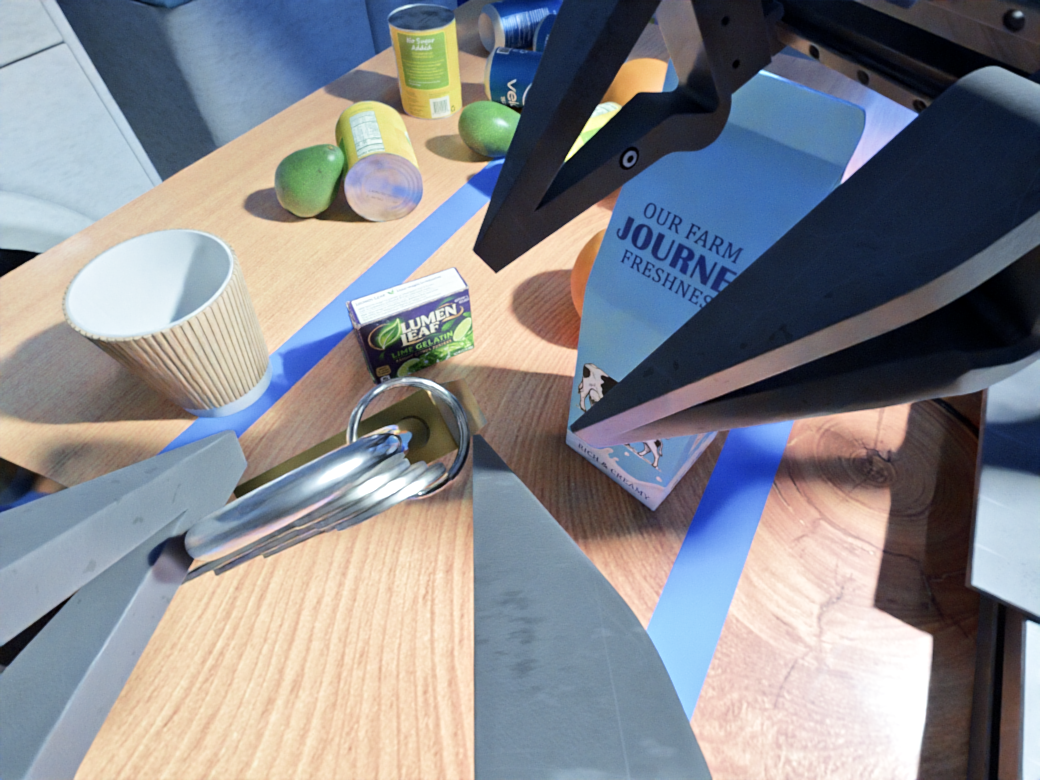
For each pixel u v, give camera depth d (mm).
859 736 299
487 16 749
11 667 82
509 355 458
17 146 582
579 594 65
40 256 527
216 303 342
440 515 373
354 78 749
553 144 126
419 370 448
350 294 500
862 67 114
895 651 325
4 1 528
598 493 384
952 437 414
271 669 317
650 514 375
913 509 379
